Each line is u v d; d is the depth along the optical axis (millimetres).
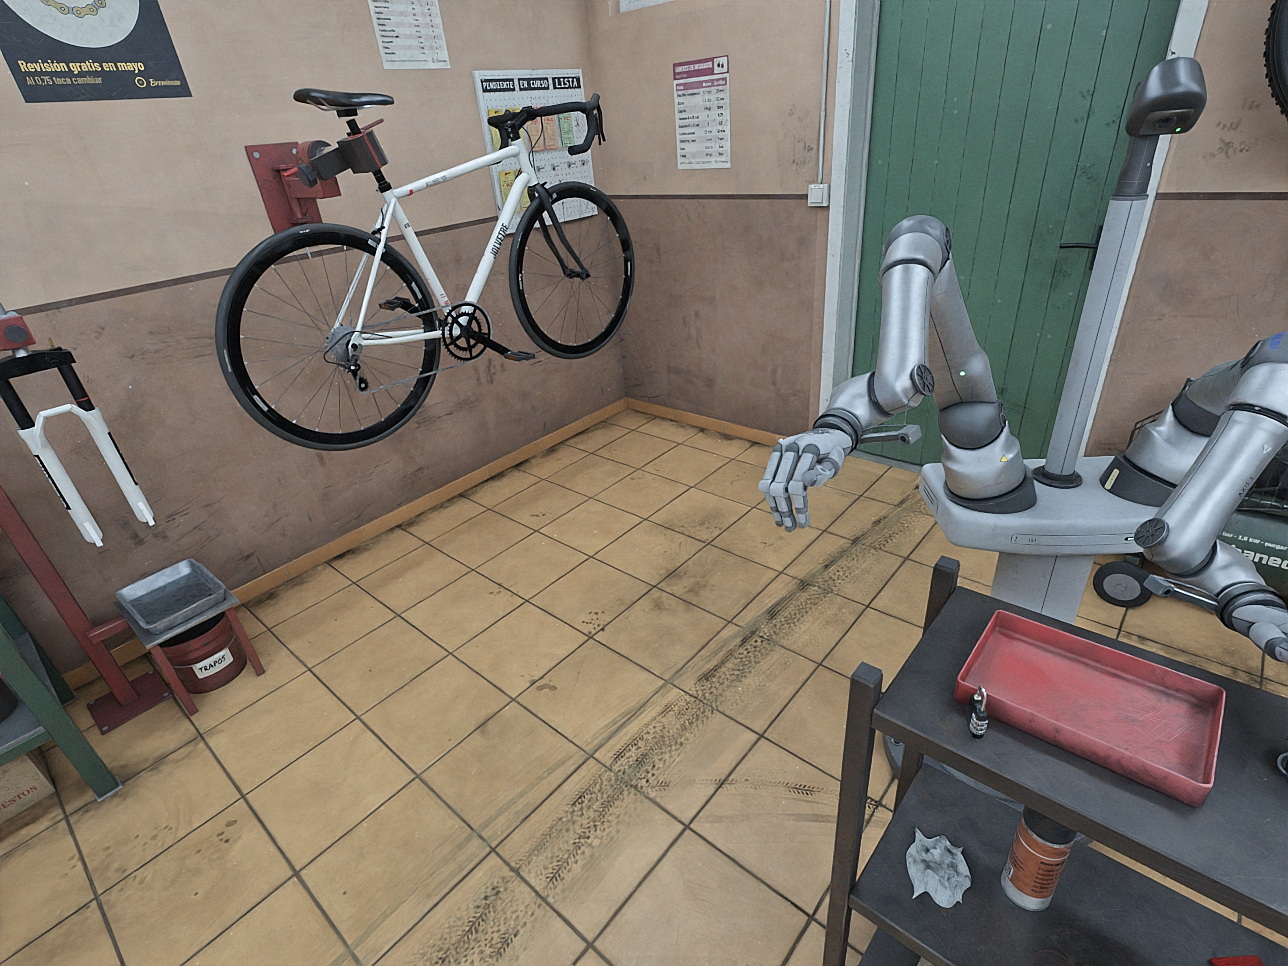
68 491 1773
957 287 1042
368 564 2738
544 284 3278
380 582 2618
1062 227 2320
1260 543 1863
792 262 2884
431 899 1508
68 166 1875
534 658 2168
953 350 1100
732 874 1501
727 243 3059
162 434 2222
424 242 2743
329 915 1496
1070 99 2159
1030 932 923
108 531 2181
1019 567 1361
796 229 2807
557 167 3126
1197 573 842
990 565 2393
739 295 3136
